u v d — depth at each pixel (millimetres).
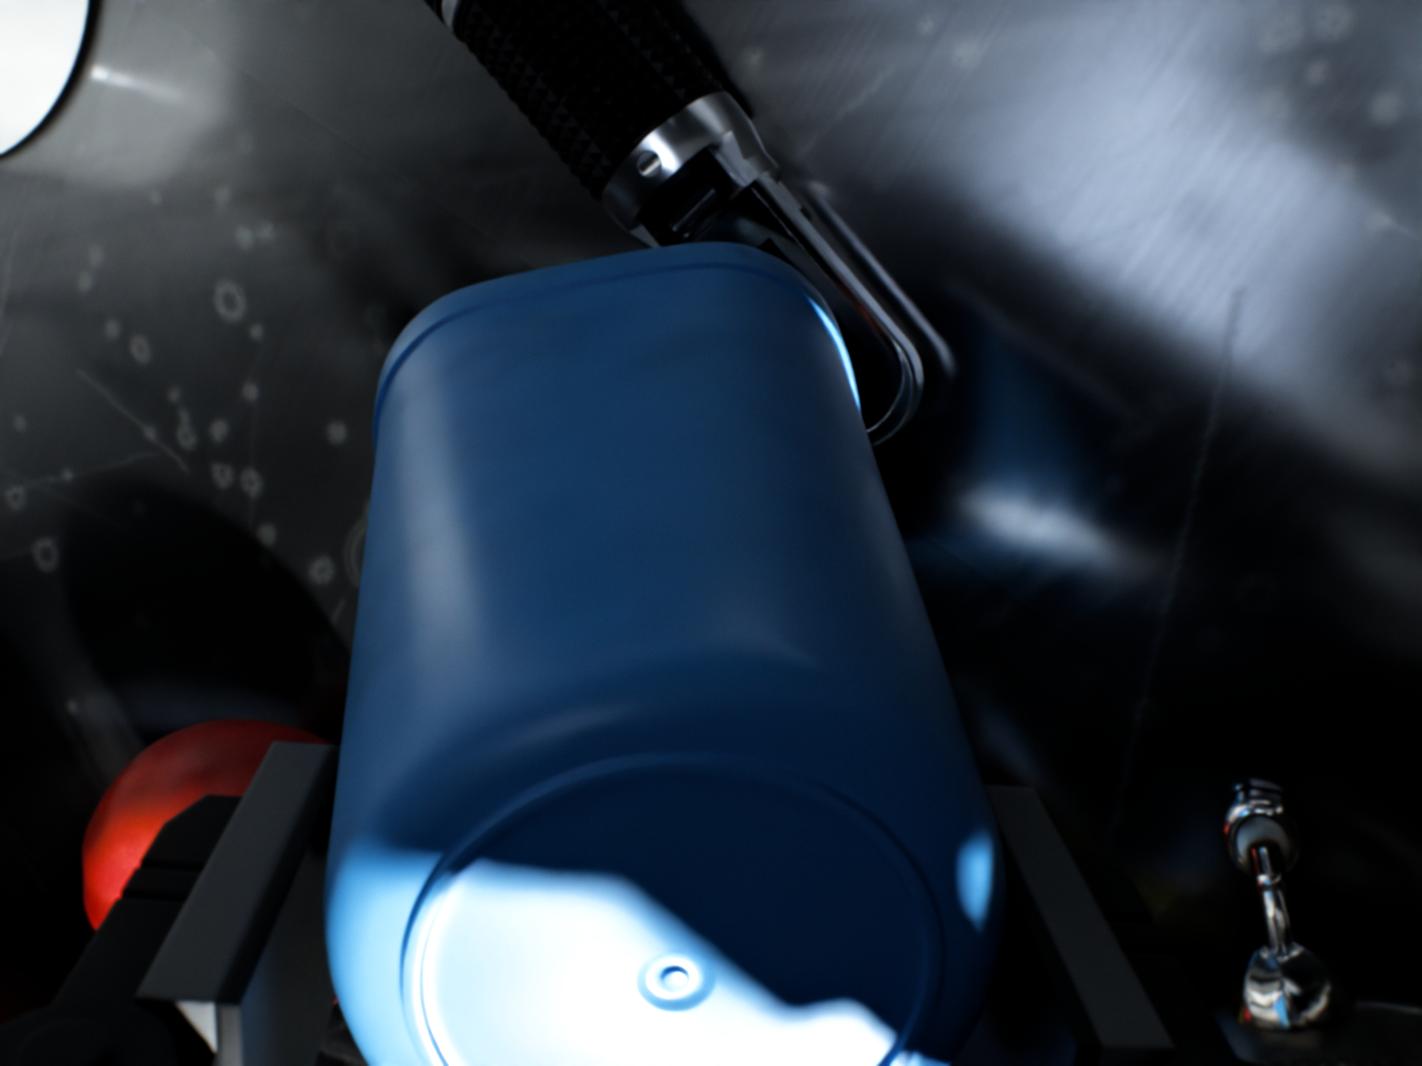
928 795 87
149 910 96
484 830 85
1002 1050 100
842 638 91
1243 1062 83
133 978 89
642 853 87
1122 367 223
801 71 235
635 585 92
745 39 237
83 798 328
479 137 259
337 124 271
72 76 293
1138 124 216
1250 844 221
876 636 94
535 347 144
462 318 161
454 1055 93
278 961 92
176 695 311
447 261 266
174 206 289
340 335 279
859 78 231
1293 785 223
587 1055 94
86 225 299
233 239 285
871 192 233
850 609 95
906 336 235
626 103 217
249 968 85
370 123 268
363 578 125
